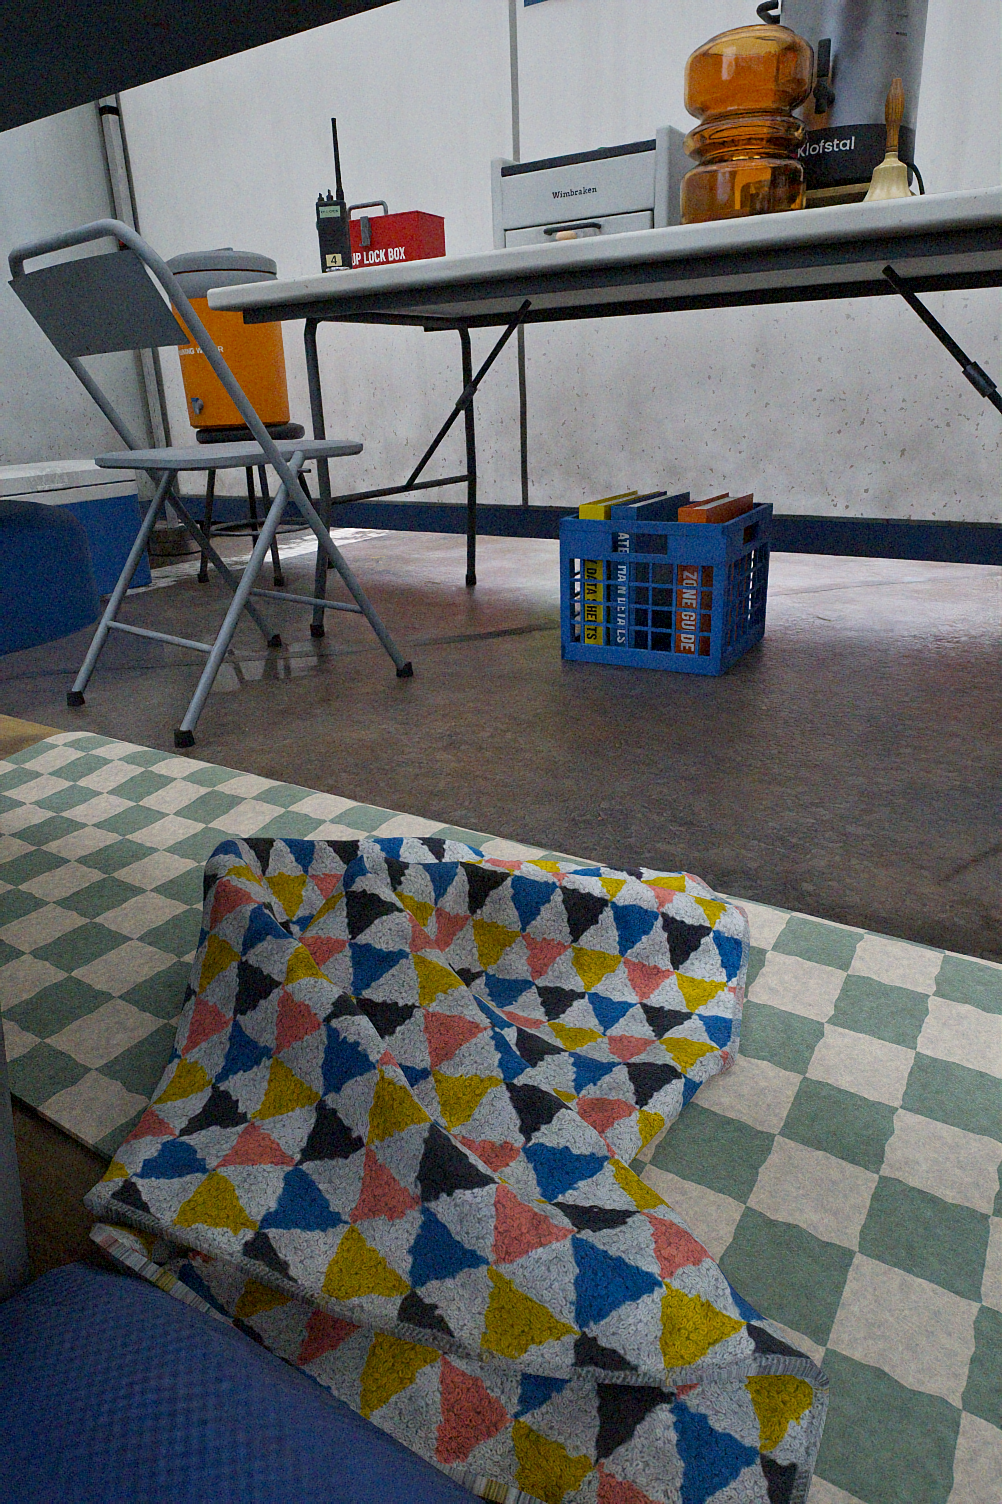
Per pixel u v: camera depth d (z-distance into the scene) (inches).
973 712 58.50
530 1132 11.87
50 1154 13.42
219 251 95.88
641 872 18.84
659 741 55.90
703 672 68.10
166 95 110.07
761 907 18.31
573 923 16.36
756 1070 14.31
